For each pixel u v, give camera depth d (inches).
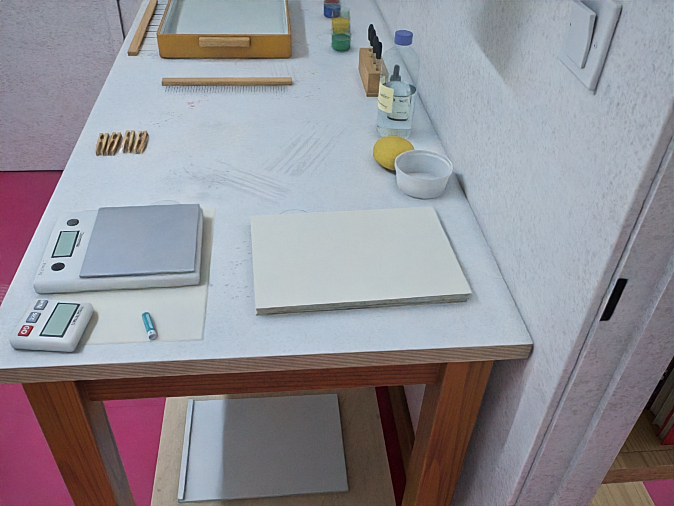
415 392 60.01
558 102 28.39
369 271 34.59
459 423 37.67
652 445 42.49
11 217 93.73
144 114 49.80
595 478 33.41
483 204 38.95
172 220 36.88
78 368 29.72
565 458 31.82
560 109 28.22
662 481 63.19
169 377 33.86
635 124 21.44
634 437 42.94
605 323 25.46
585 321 25.62
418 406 58.89
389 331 32.04
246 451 53.00
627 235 22.83
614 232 22.97
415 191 41.38
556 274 29.12
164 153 45.15
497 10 35.59
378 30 67.20
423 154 43.47
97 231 35.77
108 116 49.29
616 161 22.69
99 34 90.62
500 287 35.06
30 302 32.67
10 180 101.57
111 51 92.34
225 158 44.94
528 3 31.34
